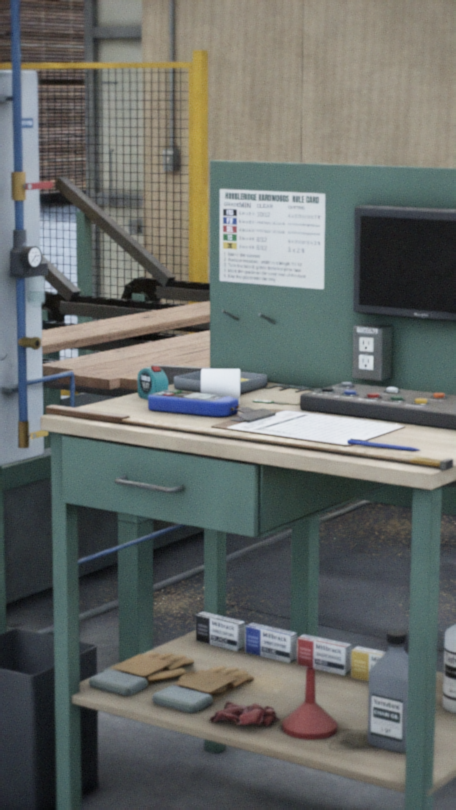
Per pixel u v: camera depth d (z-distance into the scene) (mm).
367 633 4873
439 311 3435
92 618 5001
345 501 3380
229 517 3137
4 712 3589
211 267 3809
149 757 3958
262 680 3570
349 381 3645
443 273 3416
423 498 2912
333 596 5229
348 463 2965
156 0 8601
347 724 3327
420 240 3435
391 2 7838
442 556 5685
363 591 5283
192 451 3161
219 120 8494
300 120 8221
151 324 5348
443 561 5625
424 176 3464
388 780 3060
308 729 3251
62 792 3524
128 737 4080
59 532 3414
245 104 8389
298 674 3612
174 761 3935
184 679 3504
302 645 3655
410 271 3459
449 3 7670
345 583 5368
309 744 3225
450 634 3370
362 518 6188
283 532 5986
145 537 4318
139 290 6925
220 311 3813
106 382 4330
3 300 3834
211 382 3458
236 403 3383
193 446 3157
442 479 2906
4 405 3877
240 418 3328
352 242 3587
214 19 8416
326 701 3453
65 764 3506
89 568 5361
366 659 3565
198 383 3632
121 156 9235
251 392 3643
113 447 3273
